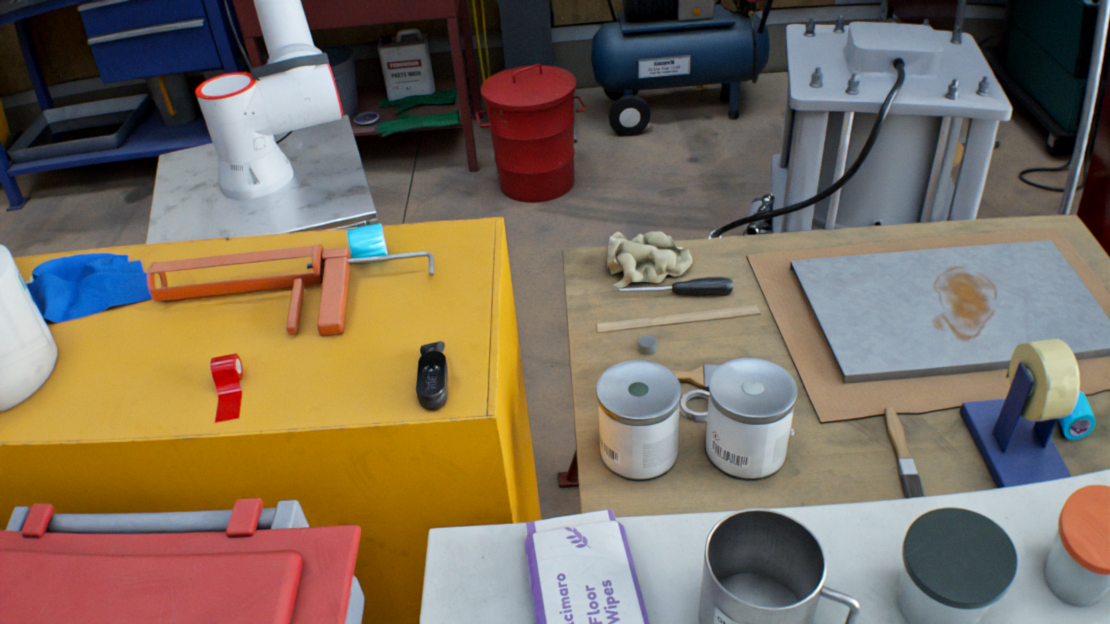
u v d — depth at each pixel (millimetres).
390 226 1310
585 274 1526
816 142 1710
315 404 997
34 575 797
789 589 856
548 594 824
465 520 1076
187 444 977
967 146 1639
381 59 3236
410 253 1180
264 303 1168
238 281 1152
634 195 3007
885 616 823
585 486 1141
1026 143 3086
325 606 784
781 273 1472
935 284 1381
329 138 1805
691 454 1170
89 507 1059
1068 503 796
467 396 985
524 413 1481
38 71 3522
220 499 1044
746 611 734
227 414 996
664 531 930
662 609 856
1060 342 1013
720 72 3250
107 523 891
